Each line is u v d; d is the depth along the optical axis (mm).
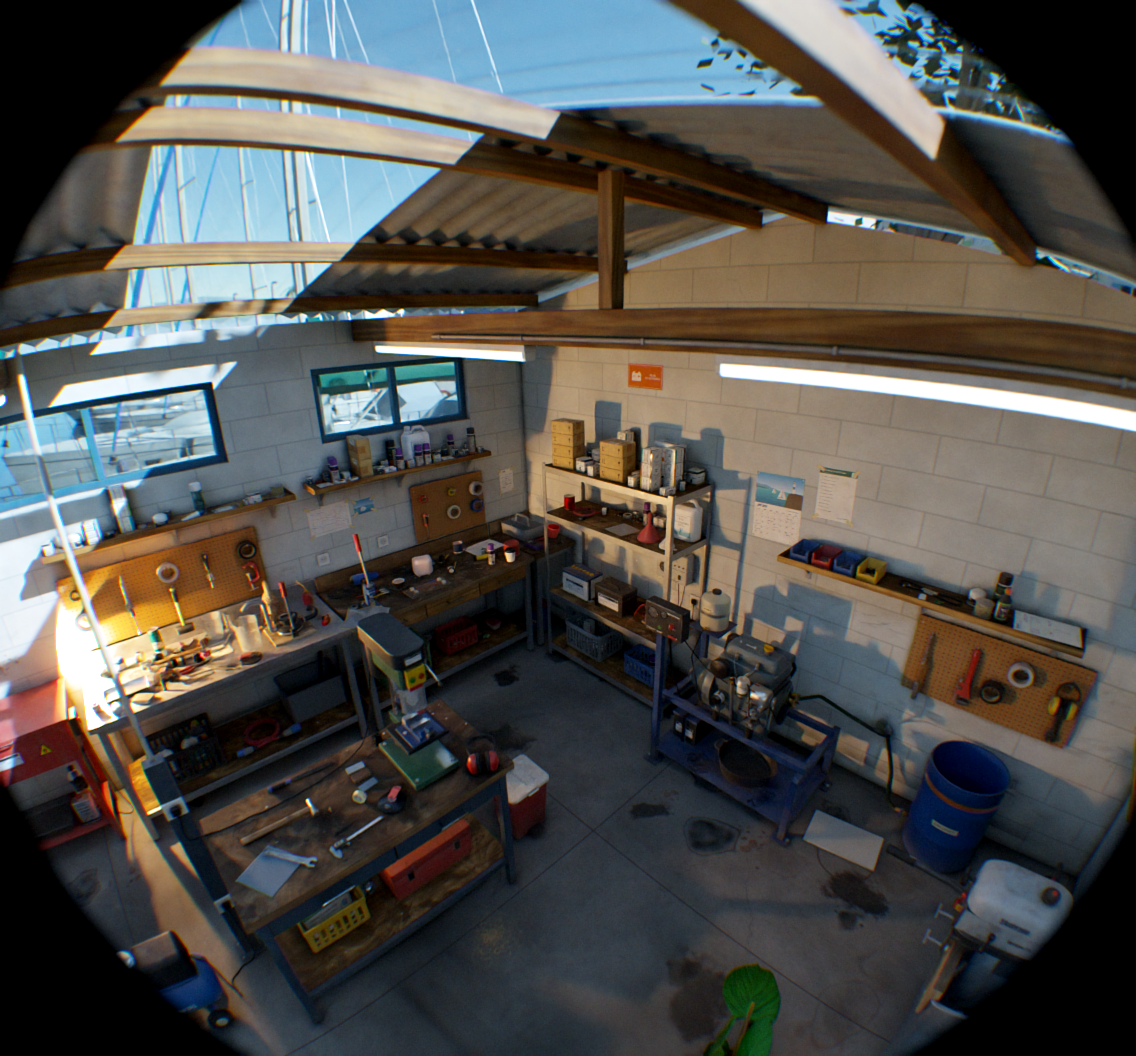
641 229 2980
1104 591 2137
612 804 3190
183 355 2886
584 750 3609
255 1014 1986
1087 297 1911
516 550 4385
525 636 4618
